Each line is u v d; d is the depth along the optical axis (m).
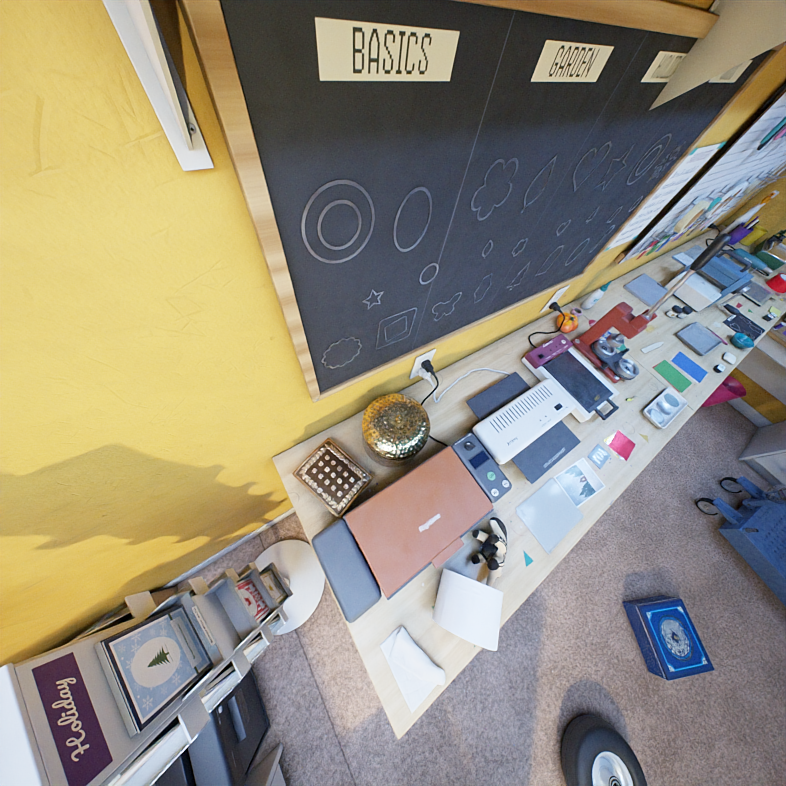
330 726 1.102
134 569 0.820
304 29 0.178
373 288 0.412
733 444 2.113
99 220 0.201
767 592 1.606
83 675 0.301
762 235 1.746
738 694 1.347
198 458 0.532
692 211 0.942
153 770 0.378
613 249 0.975
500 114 0.303
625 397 1.008
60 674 0.284
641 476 1.861
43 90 0.150
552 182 0.452
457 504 0.604
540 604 1.412
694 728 1.260
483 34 0.235
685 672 1.276
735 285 1.278
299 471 0.668
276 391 0.501
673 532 1.701
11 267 0.195
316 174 0.248
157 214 0.216
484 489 0.634
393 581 0.518
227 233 0.254
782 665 1.434
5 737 0.235
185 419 0.423
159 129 0.183
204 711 0.409
